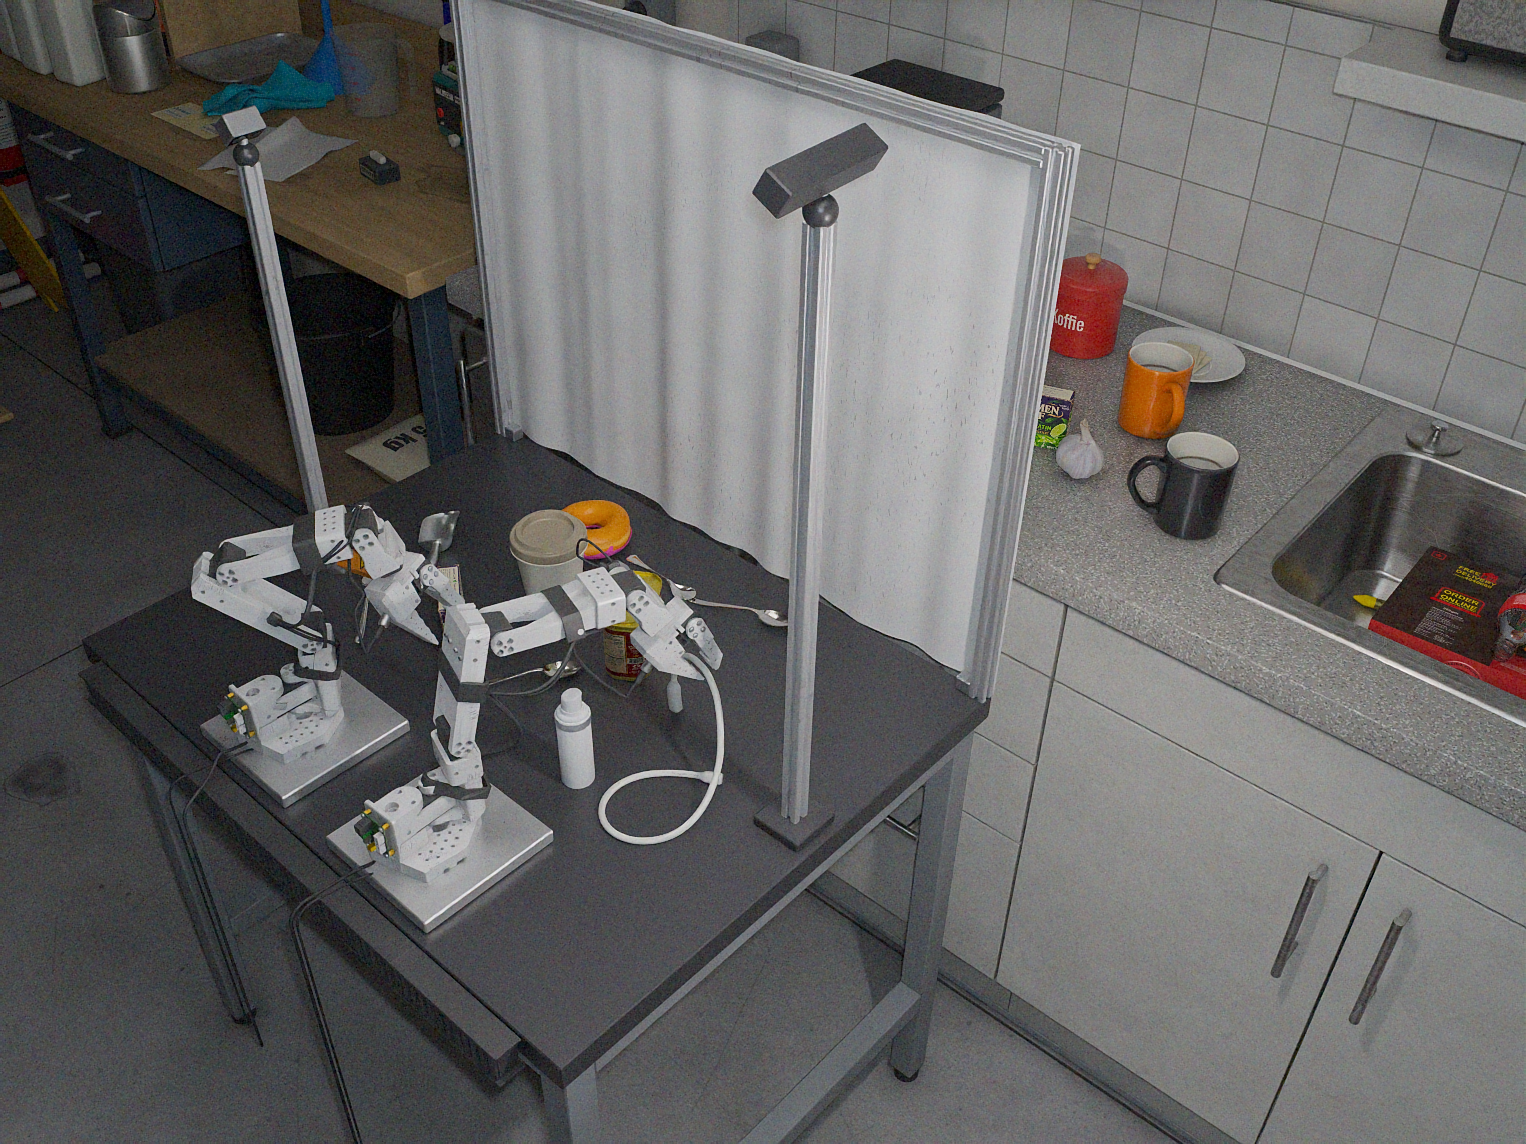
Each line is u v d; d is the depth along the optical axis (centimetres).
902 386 149.4
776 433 166.2
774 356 160.7
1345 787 144.2
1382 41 156.3
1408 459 171.9
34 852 235.3
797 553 123.8
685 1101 201.2
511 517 187.4
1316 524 161.1
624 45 155.2
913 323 144.5
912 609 165.4
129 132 254.1
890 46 209.4
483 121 176.7
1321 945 156.0
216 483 325.0
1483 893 138.6
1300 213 179.1
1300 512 160.7
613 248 171.9
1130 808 166.5
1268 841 154.5
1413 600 158.0
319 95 265.0
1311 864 151.8
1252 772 151.6
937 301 141.5
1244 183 182.4
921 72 184.3
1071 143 123.2
